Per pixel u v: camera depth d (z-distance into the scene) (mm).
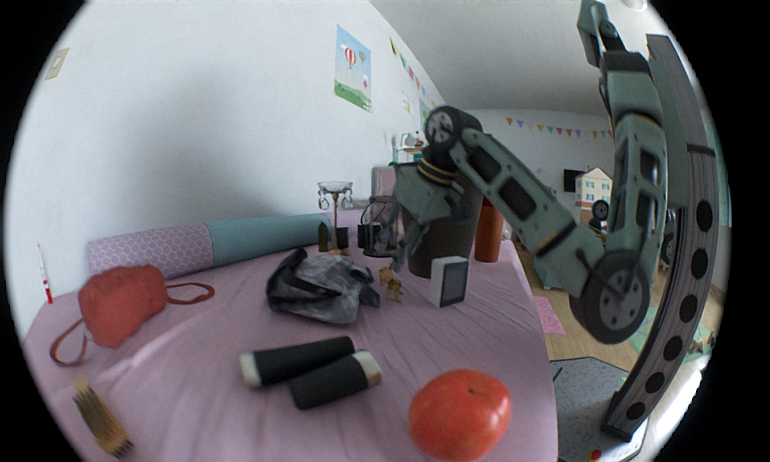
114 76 246
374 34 1458
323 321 351
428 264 550
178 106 506
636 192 112
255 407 164
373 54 1481
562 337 907
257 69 736
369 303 395
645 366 130
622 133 129
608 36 140
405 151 2123
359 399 192
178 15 336
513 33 1385
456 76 2633
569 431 221
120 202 394
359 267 432
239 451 106
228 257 606
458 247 525
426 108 2654
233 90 674
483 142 235
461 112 259
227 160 723
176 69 447
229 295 408
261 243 708
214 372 199
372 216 757
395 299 426
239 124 736
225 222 631
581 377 369
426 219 339
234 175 760
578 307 162
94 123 245
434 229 526
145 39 280
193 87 531
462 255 536
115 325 158
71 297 184
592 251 150
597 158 2517
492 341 274
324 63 1065
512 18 1163
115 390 93
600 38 184
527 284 493
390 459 119
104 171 325
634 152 110
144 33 261
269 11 668
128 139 379
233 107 695
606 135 2282
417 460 116
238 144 751
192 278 491
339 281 463
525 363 212
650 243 97
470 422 96
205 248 530
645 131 91
